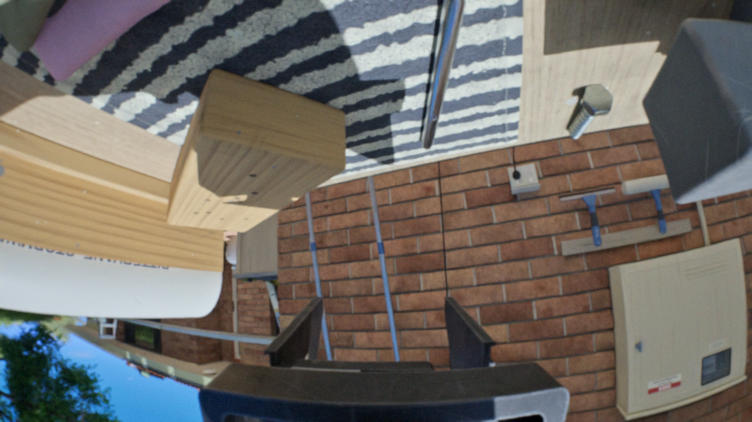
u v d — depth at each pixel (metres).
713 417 0.711
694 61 0.052
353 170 0.237
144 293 0.216
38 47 0.056
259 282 4.468
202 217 0.203
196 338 4.805
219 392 0.067
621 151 1.159
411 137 0.192
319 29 0.103
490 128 0.185
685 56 0.055
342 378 0.080
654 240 1.035
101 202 0.175
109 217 0.180
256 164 0.131
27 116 0.101
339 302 1.520
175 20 0.084
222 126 0.109
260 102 0.123
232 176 0.141
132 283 0.204
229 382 0.072
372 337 1.415
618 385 0.956
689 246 0.962
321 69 0.124
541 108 0.170
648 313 0.882
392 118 0.169
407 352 1.338
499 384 0.074
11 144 0.101
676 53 0.059
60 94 0.100
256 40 0.103
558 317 1.143
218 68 0.113
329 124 0.146
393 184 1.544
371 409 0.067
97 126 0.135
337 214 1.639
